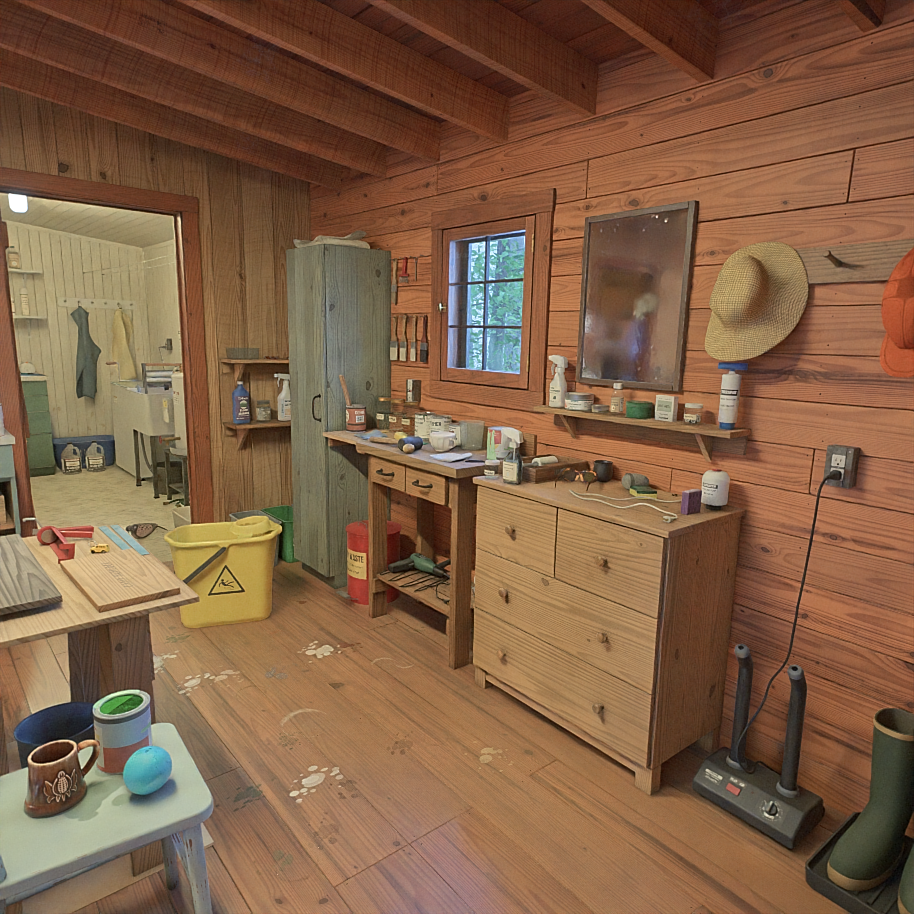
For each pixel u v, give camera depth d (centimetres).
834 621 201.2
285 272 415.7
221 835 190.1
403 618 333.0
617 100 240.7
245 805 201.7
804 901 173.5
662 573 196.0
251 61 258.3
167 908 166.9
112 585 175.0
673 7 195.8
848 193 187.4
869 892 172.6
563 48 233.5
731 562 219.9
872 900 169.8
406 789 209.8
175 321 643.4
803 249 195.4
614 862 183.4
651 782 208.9
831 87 188.0
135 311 703.3
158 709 250.9
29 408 606.7
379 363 363.3
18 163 324.9
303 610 340.1
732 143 210.4
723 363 211.1
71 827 130.7
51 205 528.7
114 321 686.5
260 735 235.8
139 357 712.5
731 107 209.6
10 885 118.2
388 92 248.3
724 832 195.8
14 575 176.7
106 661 186.2
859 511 192.7
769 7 198.6
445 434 305.7
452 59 253.2
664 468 240.5
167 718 245.3
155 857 179.0
